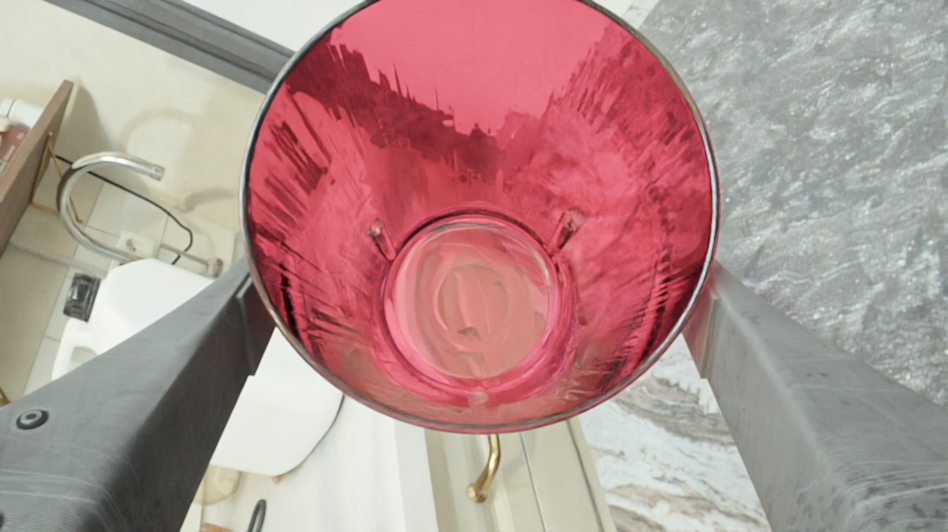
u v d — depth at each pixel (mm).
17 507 64
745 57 542
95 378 87
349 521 599
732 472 431
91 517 66
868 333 380
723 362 108
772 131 494
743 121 524
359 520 584
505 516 647
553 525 669
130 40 1271
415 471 566
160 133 1408
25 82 1278
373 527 558
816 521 74
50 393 83
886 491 66
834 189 432
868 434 75
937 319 344
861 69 438
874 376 86
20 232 1210
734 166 518
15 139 1145
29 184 1180
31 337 1076
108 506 69
